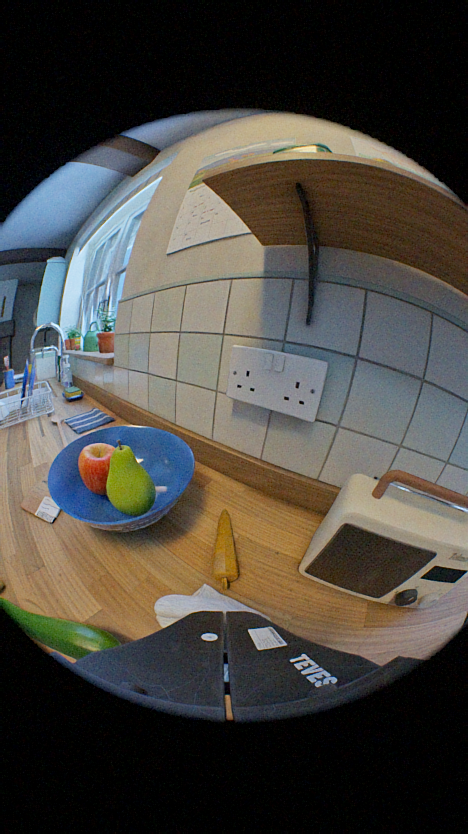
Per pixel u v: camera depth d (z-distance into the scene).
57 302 0.883
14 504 0.120
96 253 0.866
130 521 0.140
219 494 0.311
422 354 0.164
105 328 0.640
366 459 0.240
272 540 0.230
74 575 0.100
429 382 0.169
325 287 0.205
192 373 0.352
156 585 0.138
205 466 0.382
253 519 0.267
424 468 0.192
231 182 0.081
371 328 0.193
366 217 0.086
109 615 0.077
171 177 0.220
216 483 0.337
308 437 0.278
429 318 0.142
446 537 0.072
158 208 0.281
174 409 0.404
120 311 0.431
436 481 0.182
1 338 0.969
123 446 0.196
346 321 0.208
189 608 0.063
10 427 0.276
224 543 0.194
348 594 0.136
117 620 0.076
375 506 0.130
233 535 0.233
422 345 0.161
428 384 0.169
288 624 0.109
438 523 0.092
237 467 0.342
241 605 0.122
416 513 0.113
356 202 0.070
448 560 0.060
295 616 0.119
